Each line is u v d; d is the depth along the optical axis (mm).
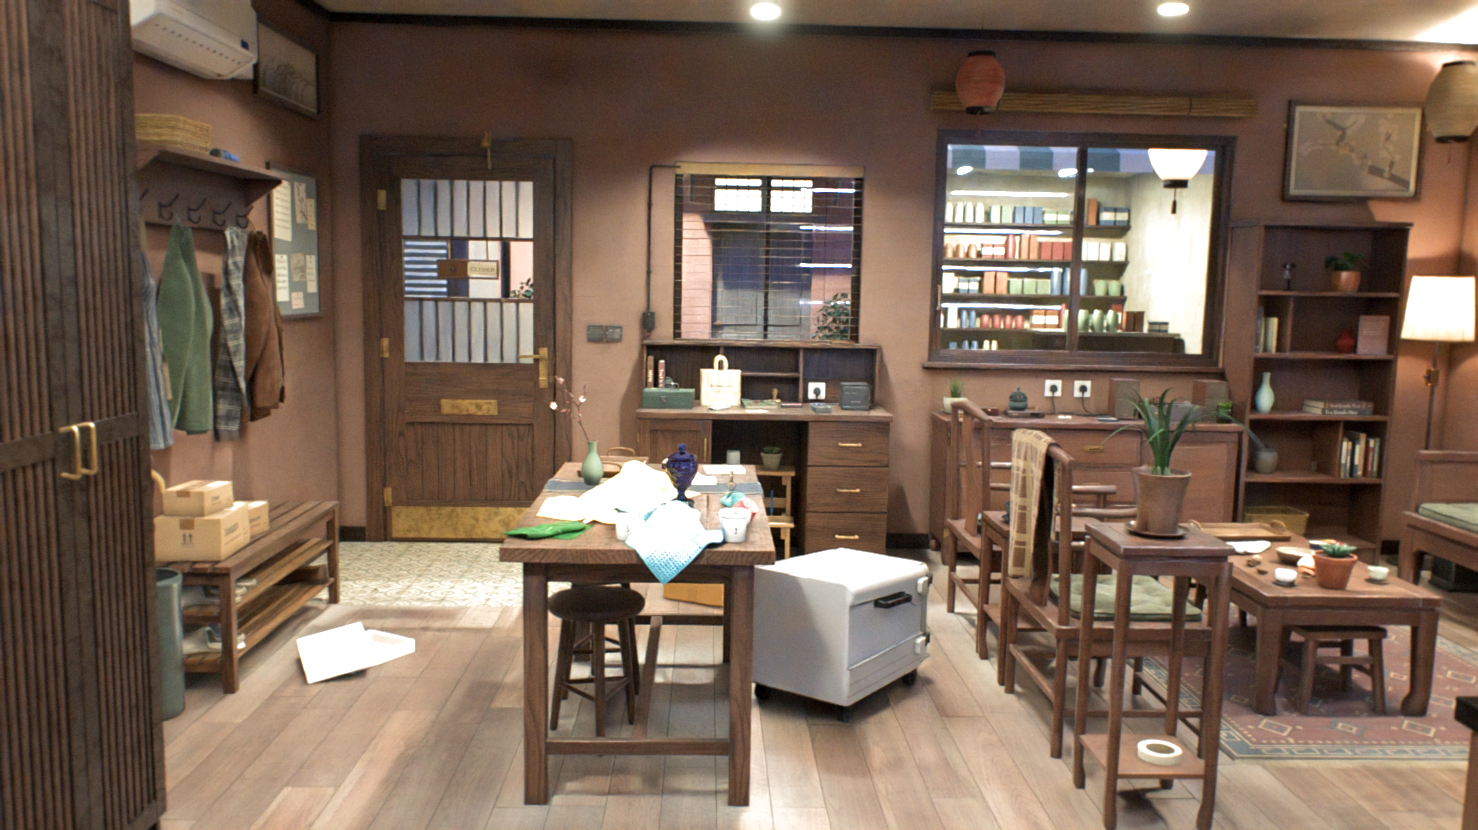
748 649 3114
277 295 5210
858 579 3746
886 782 3345
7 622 2256
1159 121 6053
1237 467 6031
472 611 4962
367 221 5981
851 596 3655
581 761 3448
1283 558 4274
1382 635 3926
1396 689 4197
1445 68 5554
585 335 6106
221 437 4643
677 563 2993
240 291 4531
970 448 4667
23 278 2294
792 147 6013
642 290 6085
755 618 3876
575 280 6068
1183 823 3126
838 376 6160
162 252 4136
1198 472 5887
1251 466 6287
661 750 3159
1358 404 6015
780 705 3935
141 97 3966
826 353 6142
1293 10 5409
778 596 3812
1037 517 3771
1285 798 3292
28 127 2300
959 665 4385
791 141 6009
